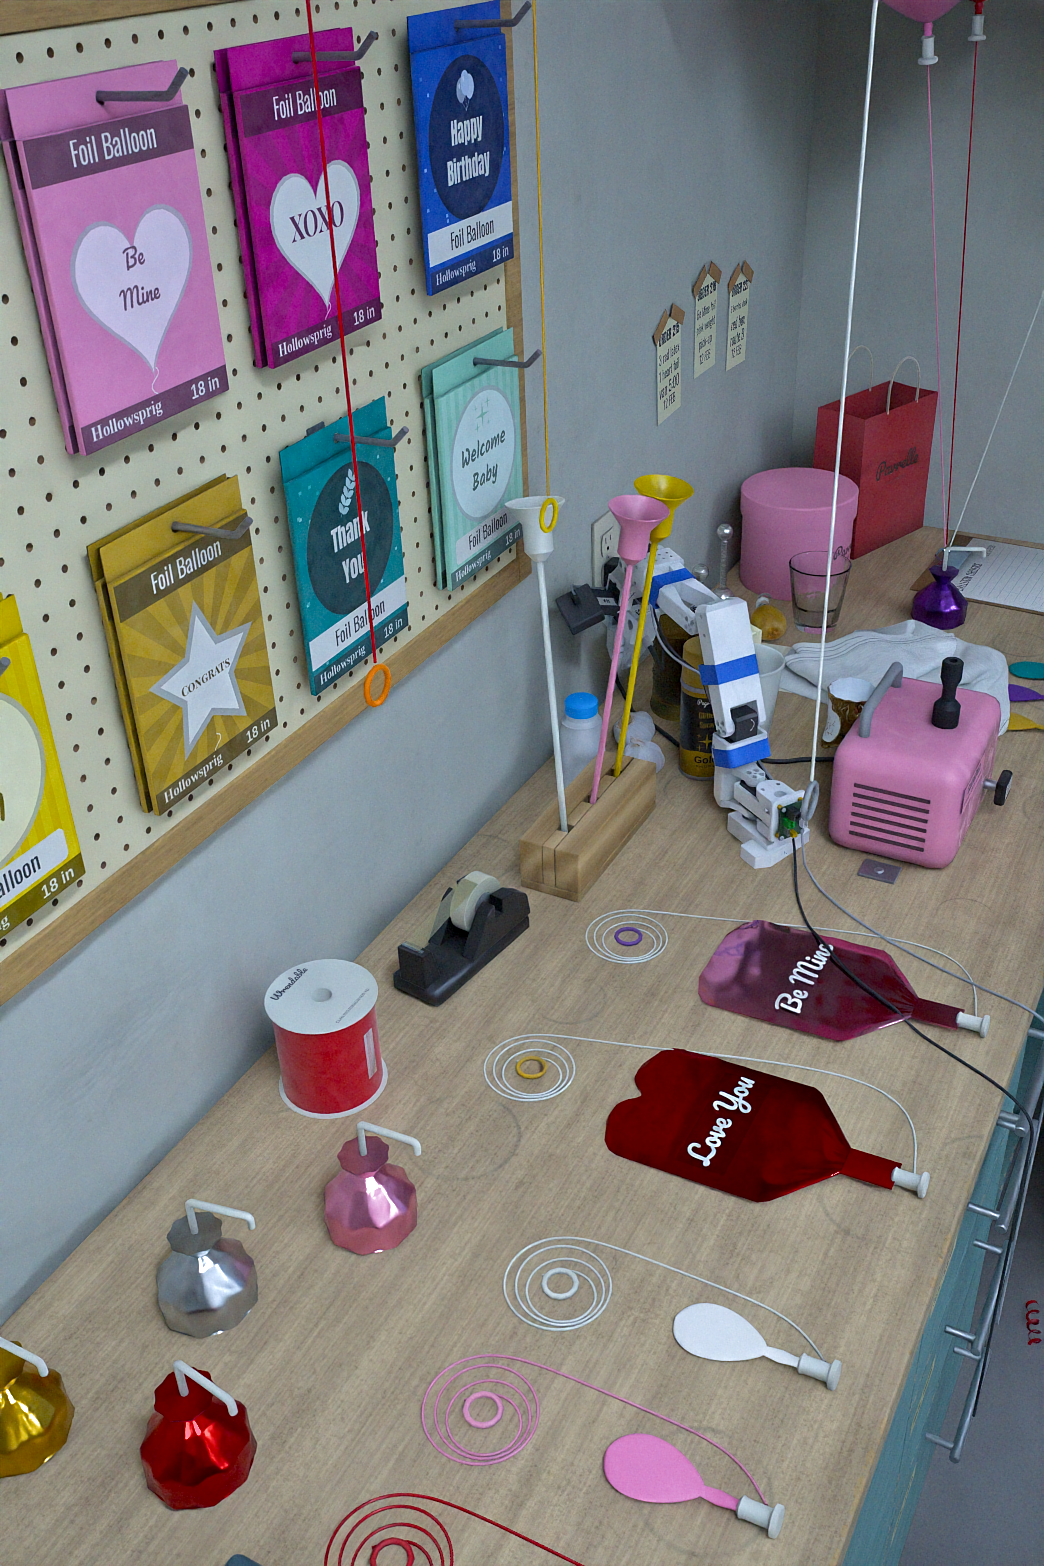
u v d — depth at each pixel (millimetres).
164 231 957
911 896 1517
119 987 1174
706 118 1818
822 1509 960
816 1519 954
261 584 1180
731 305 2030
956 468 2316
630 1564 933
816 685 1883
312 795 1364
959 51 2027
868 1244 1141
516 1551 943
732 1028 1356
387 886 1533
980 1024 1326
